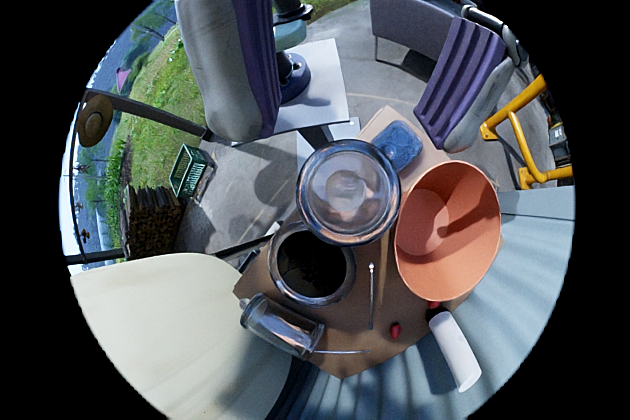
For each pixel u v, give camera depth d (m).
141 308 0.141
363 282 0.237
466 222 0.155
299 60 0.315
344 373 0.241
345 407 0.149
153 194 1.098
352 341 0.239
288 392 0.304
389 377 0.175
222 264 0.469
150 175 1.863
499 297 0.112
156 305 0.184
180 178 1.423
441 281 0.138
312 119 0.354
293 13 0.157
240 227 1.250
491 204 0.104
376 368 0.236
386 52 0.916
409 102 0.903
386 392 0.137
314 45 0.351
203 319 0.263
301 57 0.313
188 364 0.133
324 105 0.346
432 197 0.206
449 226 0.195
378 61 0.942
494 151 0.702
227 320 0.315
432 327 0.163
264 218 1.187
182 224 1.513
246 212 1.231
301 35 0.190
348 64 1.008
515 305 0.065
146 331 0.112
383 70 0.938
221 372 0.173
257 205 1.202
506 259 0.146
